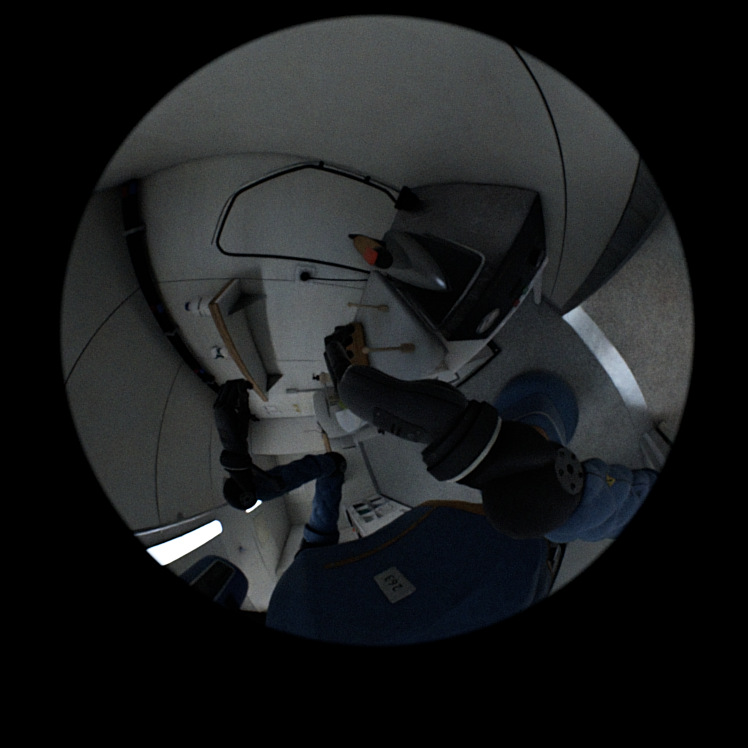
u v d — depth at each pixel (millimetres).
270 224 330
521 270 158
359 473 2211
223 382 741
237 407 999
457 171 147
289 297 569
